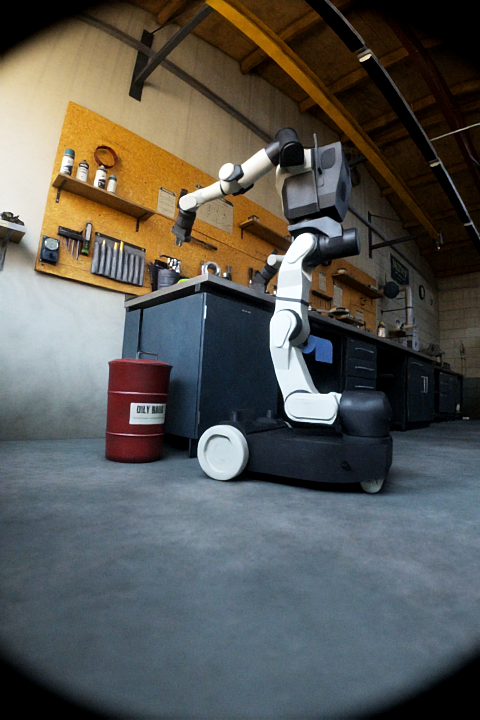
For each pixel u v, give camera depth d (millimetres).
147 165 2338
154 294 1946
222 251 2823
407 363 3576
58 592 464
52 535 660
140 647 369
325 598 499
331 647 383
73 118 1957
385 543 711
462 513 899
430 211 5707
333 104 2401
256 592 514
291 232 1448
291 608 472
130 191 2242
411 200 3445
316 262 1432
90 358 2060
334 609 469
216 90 2893
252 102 3243
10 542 602
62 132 1911
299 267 1379
